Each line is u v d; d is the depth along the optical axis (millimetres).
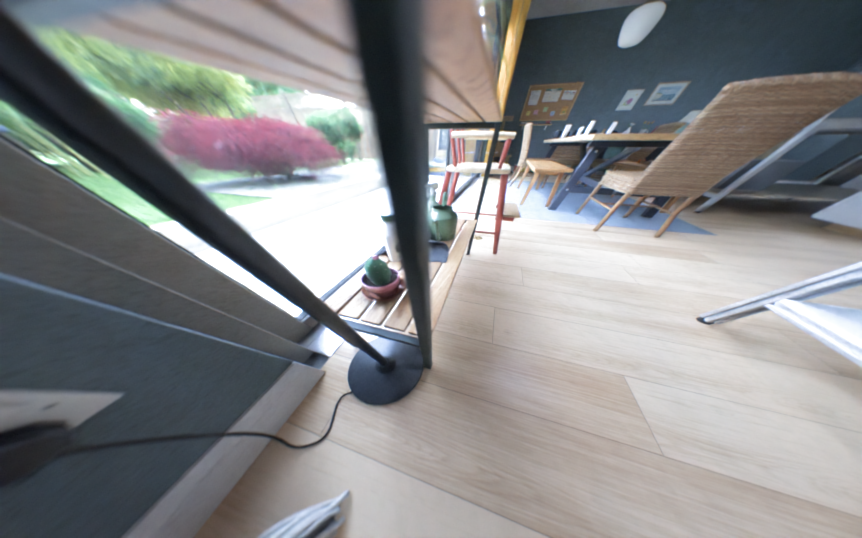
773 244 1205
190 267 314
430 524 310
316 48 136
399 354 541
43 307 153
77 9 70
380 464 367
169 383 236
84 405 178
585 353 566
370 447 388
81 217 218
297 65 166
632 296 781
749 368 531
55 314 158
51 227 204
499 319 674
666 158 977
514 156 4169
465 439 399
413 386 474
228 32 119
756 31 2377
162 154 84
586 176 2131
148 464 238
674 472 361
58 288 185
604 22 2604
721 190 1736
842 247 1175
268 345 416
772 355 564
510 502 329
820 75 656
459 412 440
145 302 238
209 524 308
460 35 119
